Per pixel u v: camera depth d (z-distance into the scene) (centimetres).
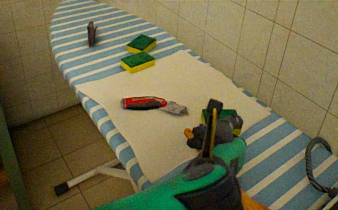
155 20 132.8
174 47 102.2
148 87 83.8
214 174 33.3
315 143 67.5
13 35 160.7
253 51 91.8
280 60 84.7
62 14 117.7
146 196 33.4
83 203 146.6
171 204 31.8
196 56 98.3
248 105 80.1
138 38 101.1
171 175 61.4
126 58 90.8
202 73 90.7
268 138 71.1
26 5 158.1
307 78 79.2
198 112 76.8
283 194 59.0
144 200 33.0
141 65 88.8
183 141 68.8
